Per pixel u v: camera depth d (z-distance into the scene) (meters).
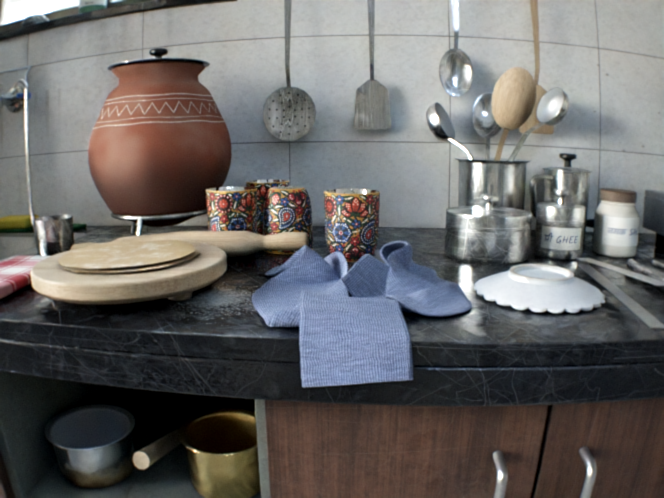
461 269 0.689
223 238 0.724
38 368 0.493
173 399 0.899
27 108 0.736
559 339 0.436
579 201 0.857
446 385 0.446
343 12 0.948
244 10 0.966
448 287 0.552
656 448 0.461
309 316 0.468
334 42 0.961
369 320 0.465
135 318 0.502
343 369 0.438
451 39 0.936
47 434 0.638
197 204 0.843
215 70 0.995
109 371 0.482
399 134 0.984
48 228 0.753
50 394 0.687
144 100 0.768
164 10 0.981
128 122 0.762
